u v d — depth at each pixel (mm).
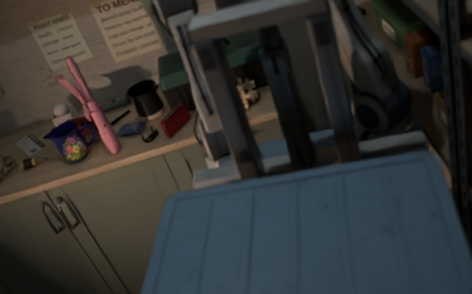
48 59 2030
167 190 1886
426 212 821
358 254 795
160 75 1819
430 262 747
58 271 2058
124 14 1967
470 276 707
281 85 1033
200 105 1211
